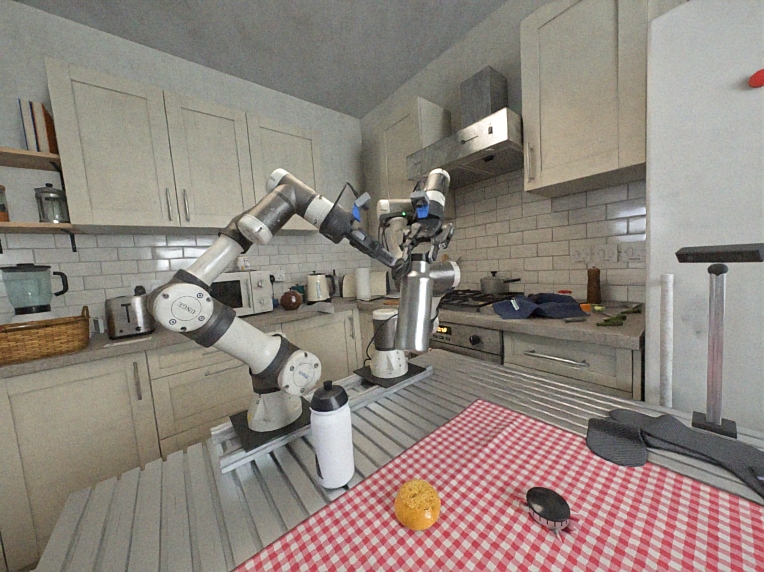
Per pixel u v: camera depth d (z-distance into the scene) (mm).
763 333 596
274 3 1408
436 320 903
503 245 1651
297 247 2218
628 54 919
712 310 555
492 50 1581
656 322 724
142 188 1370
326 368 1775
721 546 351
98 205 1272
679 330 693
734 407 638
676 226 678
